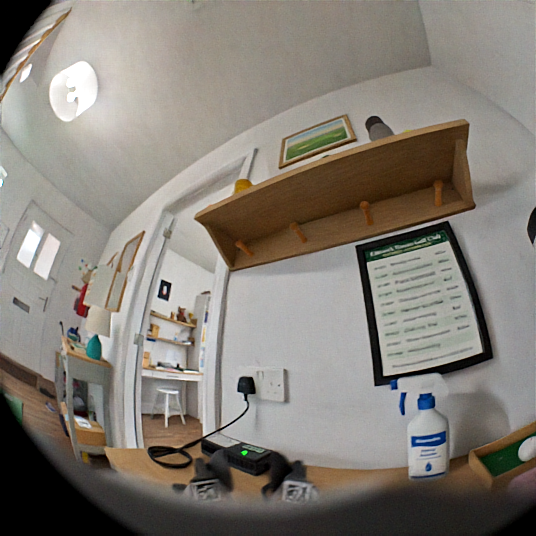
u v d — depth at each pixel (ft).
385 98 2.933
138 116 3.556
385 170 1.532
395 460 0.751
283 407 1.238
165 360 6.728
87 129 3.179
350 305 1.507
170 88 3.251
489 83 1.833
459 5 1.242
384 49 3.022
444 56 2.529
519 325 0.881
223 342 1.753
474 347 0.960
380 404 1.036
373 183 1.647
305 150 2.841
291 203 1.807
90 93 2.133
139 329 2.948
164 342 7.086
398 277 1.439
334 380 1.243
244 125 4.434
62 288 4.171
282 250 1.984
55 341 2.981
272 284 1.894
